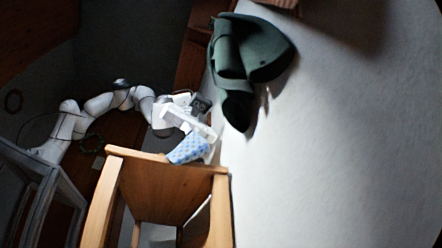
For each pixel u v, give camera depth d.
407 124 0.076
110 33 1.825
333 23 0.170
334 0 0.163
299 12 0.212
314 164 0.182
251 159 0.352
